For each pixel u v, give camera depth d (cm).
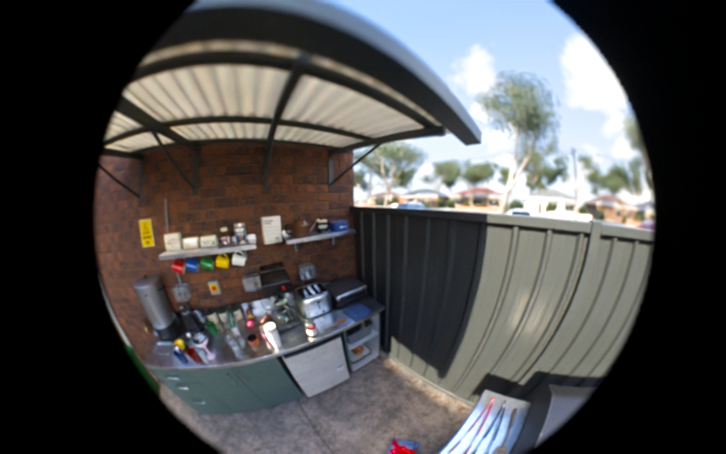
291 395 70.7
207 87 21.6
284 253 128.2
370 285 161.9
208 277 80.7
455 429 40.9
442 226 96.0
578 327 22.9
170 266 55.4
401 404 81.5
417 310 112.2
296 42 14.9
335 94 48.4
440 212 92.5
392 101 47.8
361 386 105.2
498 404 25.2
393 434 48.6
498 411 21.1
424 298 109.6
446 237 94.3
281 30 11.0
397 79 28.9
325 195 151.2
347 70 32.7
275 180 118.3
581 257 31.3
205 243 73.5
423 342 110.1
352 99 52.9
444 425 48.8
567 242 38.7
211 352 44.1
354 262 180.5
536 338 43.5
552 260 45.0
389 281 138.5
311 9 9.0
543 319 43.4
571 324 27.6
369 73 26.9
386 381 111.5
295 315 103.8
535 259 52.7
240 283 100.5
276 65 23.5
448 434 37.8
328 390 96.4
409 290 120.9
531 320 49.3
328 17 11.3
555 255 43.8
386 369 128.1
